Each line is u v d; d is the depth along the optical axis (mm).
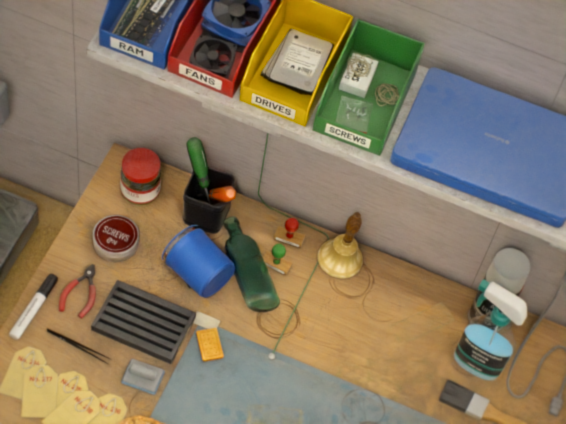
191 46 2163
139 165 2582
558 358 2563
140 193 2603
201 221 2600
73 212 2624
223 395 2461
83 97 2642
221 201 2519
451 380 2504
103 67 2539
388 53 2164
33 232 2938
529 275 2524
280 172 2579
